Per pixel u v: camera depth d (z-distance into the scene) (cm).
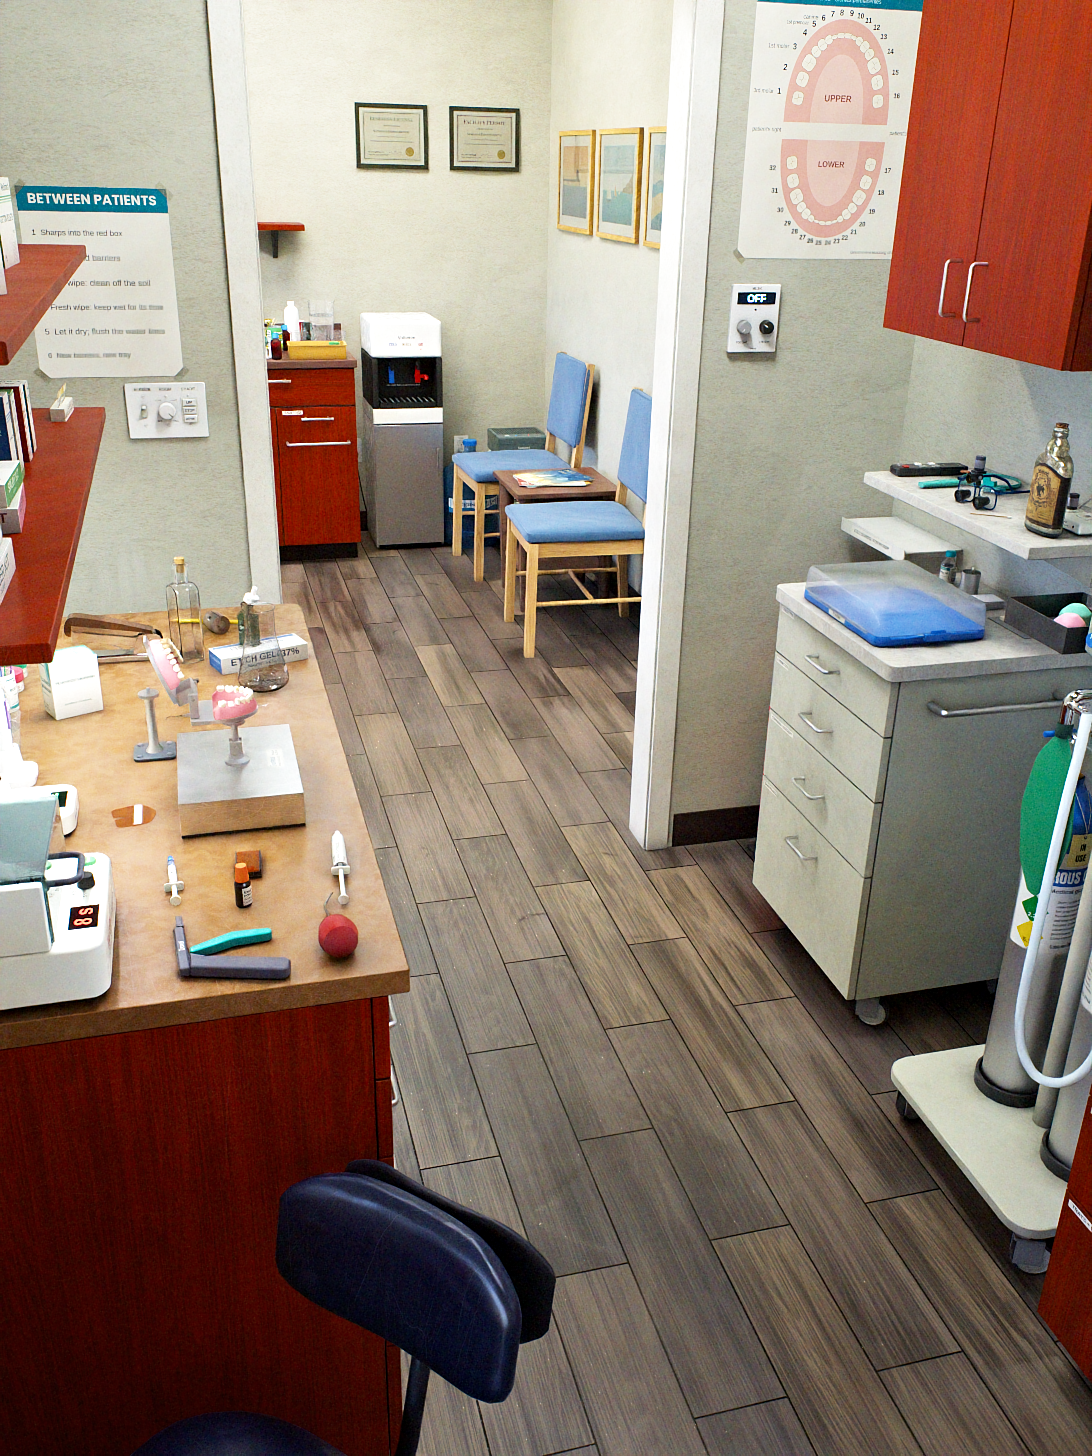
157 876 159.4
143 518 279.4
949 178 240.5
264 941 146.8
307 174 569.0
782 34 274.7
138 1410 157.8
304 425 559.2
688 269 288.4
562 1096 256.5
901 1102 249.8
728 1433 189.4
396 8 552.6
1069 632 204.5
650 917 318.1
